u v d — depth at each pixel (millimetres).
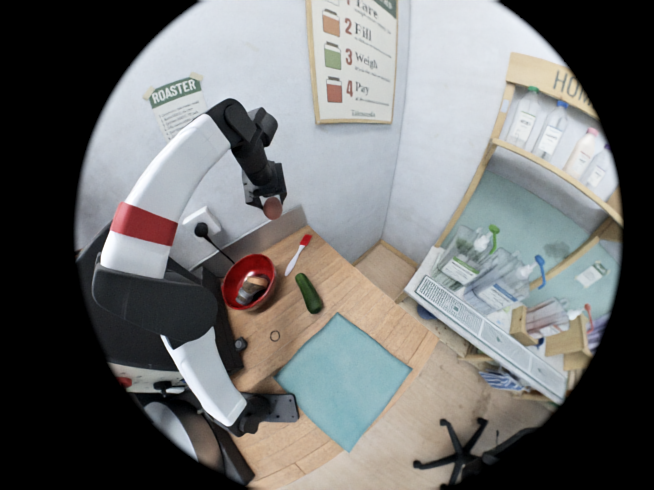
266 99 252
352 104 428
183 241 264
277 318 328
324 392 196
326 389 201
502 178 438
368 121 529
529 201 363
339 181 642
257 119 161
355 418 150
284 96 277
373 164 751
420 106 567
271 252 510
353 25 194
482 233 652
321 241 550
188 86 103
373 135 618
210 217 288
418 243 1163
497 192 489
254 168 201
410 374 218
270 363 236
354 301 372
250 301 336
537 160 200
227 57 117
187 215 251
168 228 69
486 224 610
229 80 160
